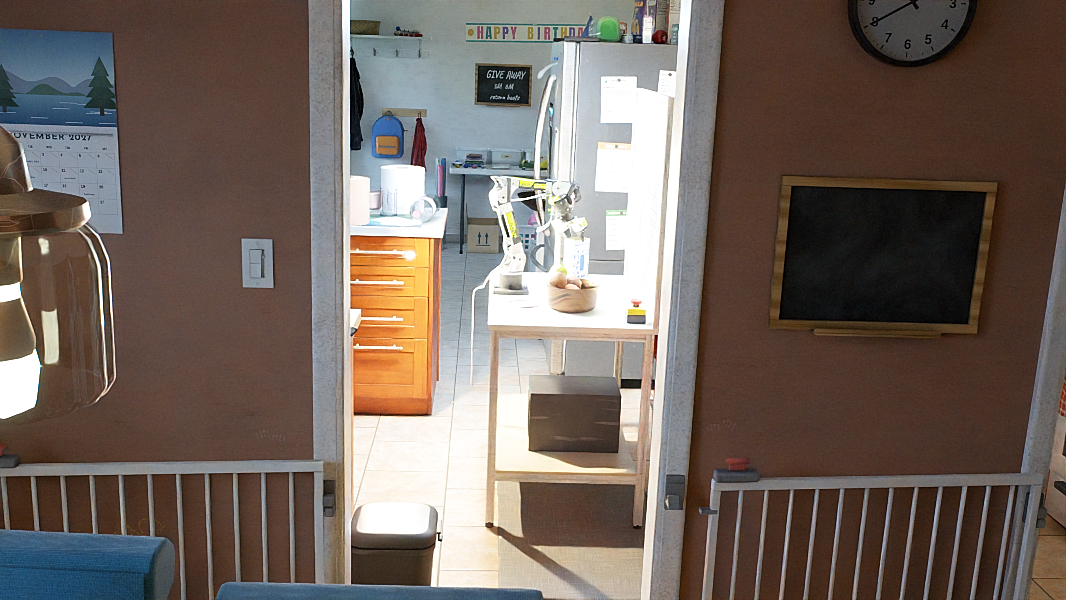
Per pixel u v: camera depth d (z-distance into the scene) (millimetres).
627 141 5173
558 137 5232
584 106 5125
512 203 9508
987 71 2369
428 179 9427
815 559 2635
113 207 2357
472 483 4264
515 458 3938
